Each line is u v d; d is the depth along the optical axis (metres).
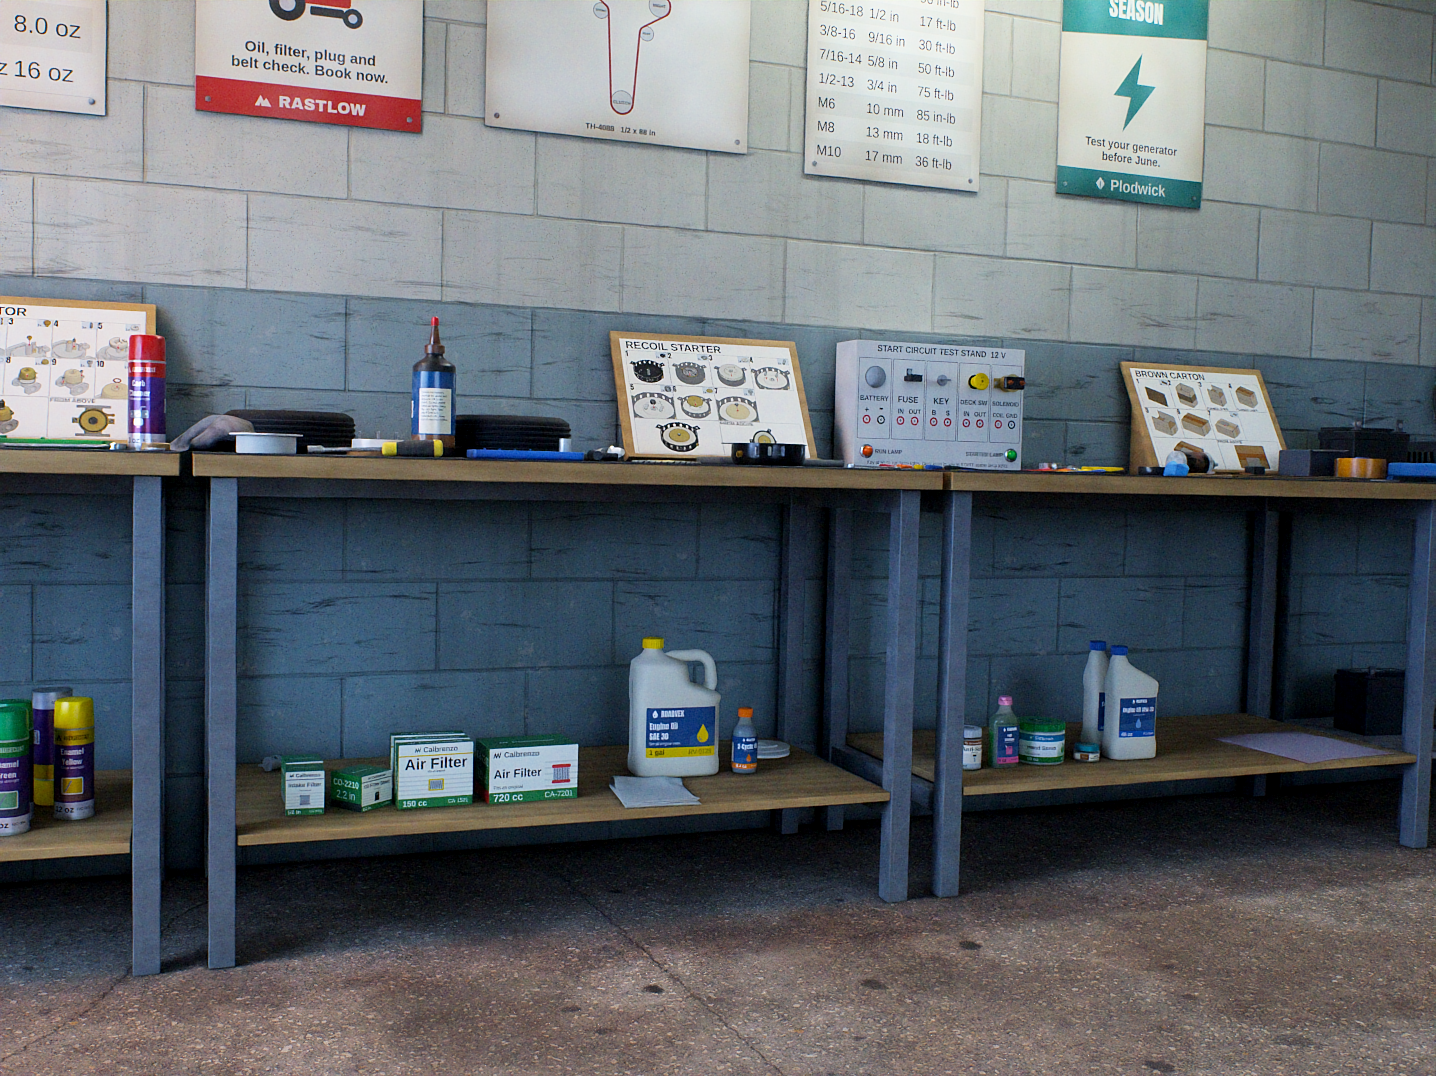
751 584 3.332
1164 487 2.950
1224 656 3.846
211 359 2.876
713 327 3.262
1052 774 3.001
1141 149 3.650
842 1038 2.140
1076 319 3.614
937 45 3.422
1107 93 3.604
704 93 3.216
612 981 2.352
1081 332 3.622
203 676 2.904
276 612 2.949
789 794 2.762
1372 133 3.931
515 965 2.415
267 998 2.237
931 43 3.416
